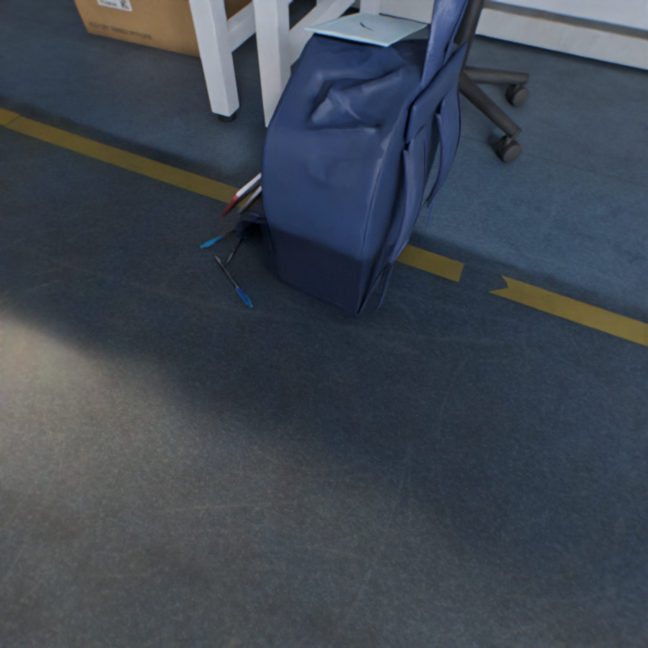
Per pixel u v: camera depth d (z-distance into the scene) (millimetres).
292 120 463
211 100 967
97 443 572
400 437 589
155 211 828
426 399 622
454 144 578
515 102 1068
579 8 1055
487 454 578
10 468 550
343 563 501
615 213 863
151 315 691
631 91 1140
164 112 1022
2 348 649
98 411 597
